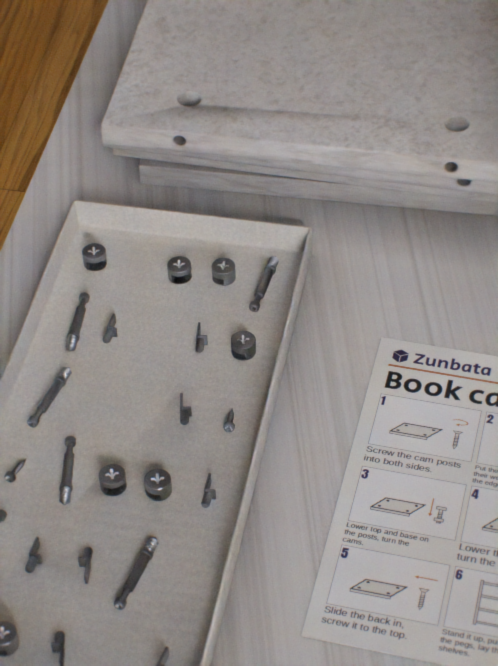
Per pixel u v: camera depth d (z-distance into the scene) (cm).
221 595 84.0
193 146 103.2
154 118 103.5
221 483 91.3
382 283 102.1
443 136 101.7
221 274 100.9
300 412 95.0
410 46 108.1
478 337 98.7
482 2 111.2
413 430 93.8
